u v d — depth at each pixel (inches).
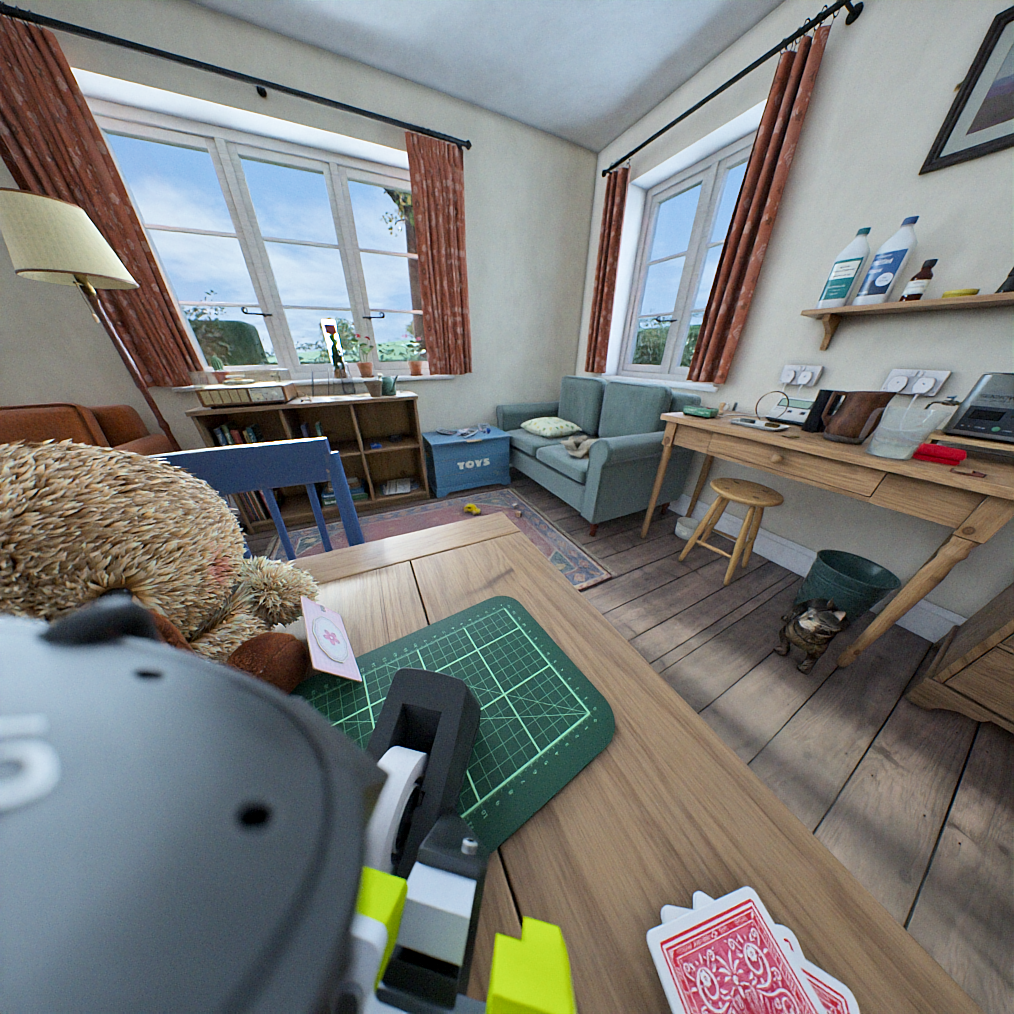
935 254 36.37
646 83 56.80
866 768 29.46
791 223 47.98
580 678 9.61
